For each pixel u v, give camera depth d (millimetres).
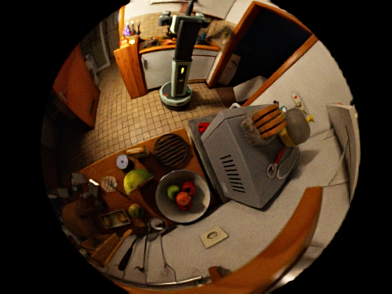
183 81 1046
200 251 186
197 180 449
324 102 280
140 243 248
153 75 1169
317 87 288
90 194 288
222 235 227
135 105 1356
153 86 1387
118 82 1359
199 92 1744
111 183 360
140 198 395
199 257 161
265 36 1685
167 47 791
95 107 1054
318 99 334
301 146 550
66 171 579
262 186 245
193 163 512
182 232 319
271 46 1880
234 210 360
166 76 1311
